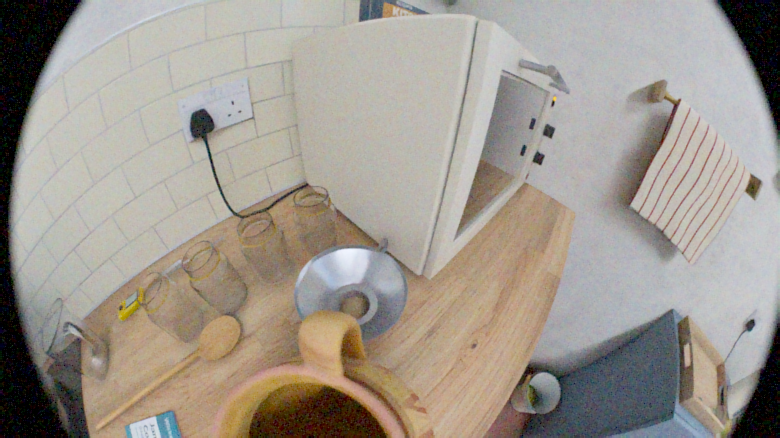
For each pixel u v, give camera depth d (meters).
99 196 0.131
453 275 0.354
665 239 0.324
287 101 0.380
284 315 0.273
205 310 0.247
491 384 0.223
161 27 0.097
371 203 0.322
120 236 0.194
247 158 0.383
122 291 0.202
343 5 0.310
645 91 0.236
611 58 0.265
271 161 0.432
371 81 0.209
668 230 0.276
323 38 0.220
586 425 0.382
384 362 0.244
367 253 0.304
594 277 0.569
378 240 0.359
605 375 0.496
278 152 0.434
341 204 0.399
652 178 0.282
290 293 0.301
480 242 0.416
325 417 0.164
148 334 0.178
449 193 0.216
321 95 0.286
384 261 0.296
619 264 0.480
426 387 0.222
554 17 0.307
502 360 0.247
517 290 0.336
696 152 0.150
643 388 0.260
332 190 0.401
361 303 0.304
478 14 0.446
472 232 0.359
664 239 0.327
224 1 0.152
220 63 0.230
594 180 0.469
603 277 0.540
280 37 0.279
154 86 0.154
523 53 0.159
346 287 0.298
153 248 0.273
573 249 0.605
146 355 0.152
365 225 0.367
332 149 0.334
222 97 0.267
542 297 0.325
